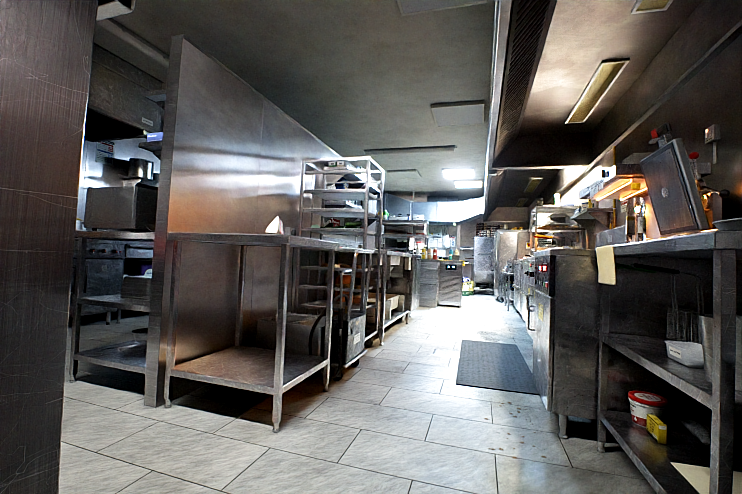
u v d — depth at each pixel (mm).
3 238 226
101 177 4196
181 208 1887
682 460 1125
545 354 1719
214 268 2139
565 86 3183
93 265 3389
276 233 1679
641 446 1213
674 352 1085
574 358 1605
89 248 3356
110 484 1156
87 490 1118
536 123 4049
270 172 2682
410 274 4568
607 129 3693
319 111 4426
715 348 781
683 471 1057
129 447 1387
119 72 3338
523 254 6022
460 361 2852
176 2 2554
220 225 2179
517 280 5513
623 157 3268
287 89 3870
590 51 2642
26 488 239
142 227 2017
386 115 4463
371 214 3141
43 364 250
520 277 5126
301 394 2036
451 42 2912
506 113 3155
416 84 3642
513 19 1818
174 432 1527
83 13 268
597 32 2420
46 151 248
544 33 2398
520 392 2204
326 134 5246
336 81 3652
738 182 1760
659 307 1519
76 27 263
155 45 3108
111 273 3564
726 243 760
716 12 1930
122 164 4445
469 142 5317
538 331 1940
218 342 2187
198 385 2034
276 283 2805
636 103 2989
